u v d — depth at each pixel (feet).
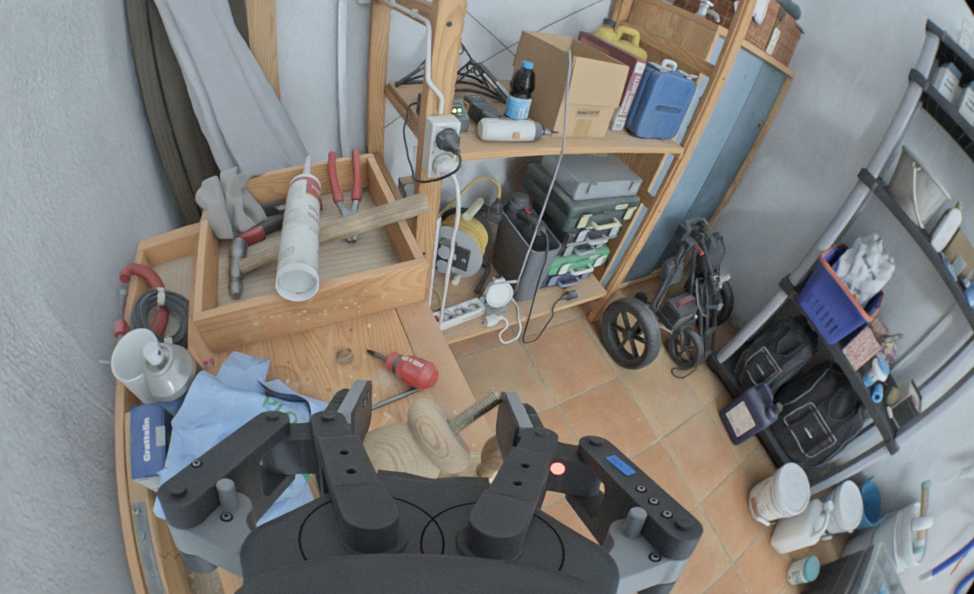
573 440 4.340
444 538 0.242
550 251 4.026
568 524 3.661
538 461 0.328
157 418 0.978
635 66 2.667
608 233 4.393
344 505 0.226
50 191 0.853
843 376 3.468
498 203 3.986
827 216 3.954
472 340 5.072
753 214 5.210
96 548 0.667
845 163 3.413
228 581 0.849
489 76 2.793
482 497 0.257
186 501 0.207
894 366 3.091
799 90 3.690
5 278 0.566
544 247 4.383
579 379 4.916
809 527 2.948
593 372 5.017
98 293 1.268
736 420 4.438
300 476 0.929
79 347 1.019
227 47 1.818
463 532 0.247
